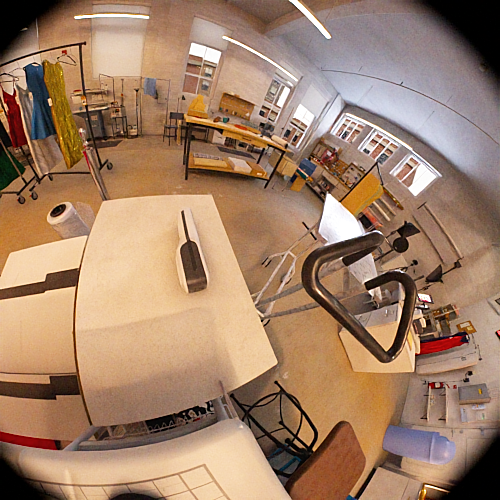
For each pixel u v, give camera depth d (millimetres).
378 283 239
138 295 210
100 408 74
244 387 702
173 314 219
